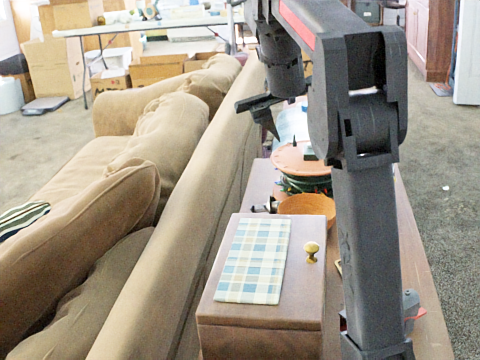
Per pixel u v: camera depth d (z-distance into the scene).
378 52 0.446
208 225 1.012
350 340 0.500
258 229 0.763
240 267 0.679
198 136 1.415
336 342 0.693
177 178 1.230
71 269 0.830
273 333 0.600
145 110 1.591
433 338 0.677
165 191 1.178
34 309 0.787
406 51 0.425
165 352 0.721
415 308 0.675
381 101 0.445
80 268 0.858
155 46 6.854
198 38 6.892
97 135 2.477
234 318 0.601
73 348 0.703
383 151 0.462
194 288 1.046
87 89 5.019
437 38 4.175
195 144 1.359
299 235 0.748
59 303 0.853
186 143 1.310
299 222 0.781
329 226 0.904
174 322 0.767
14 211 1.098
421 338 0.680
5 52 7.158
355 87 0.454
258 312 0.602
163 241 0.846
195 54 4.493
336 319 0.735
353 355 0.489
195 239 0.916
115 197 0.907
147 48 6.776
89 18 3.961
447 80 4.326
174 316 0.767
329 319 0.737
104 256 0.907
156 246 0.842
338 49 0.410
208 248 1.170
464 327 1.672
